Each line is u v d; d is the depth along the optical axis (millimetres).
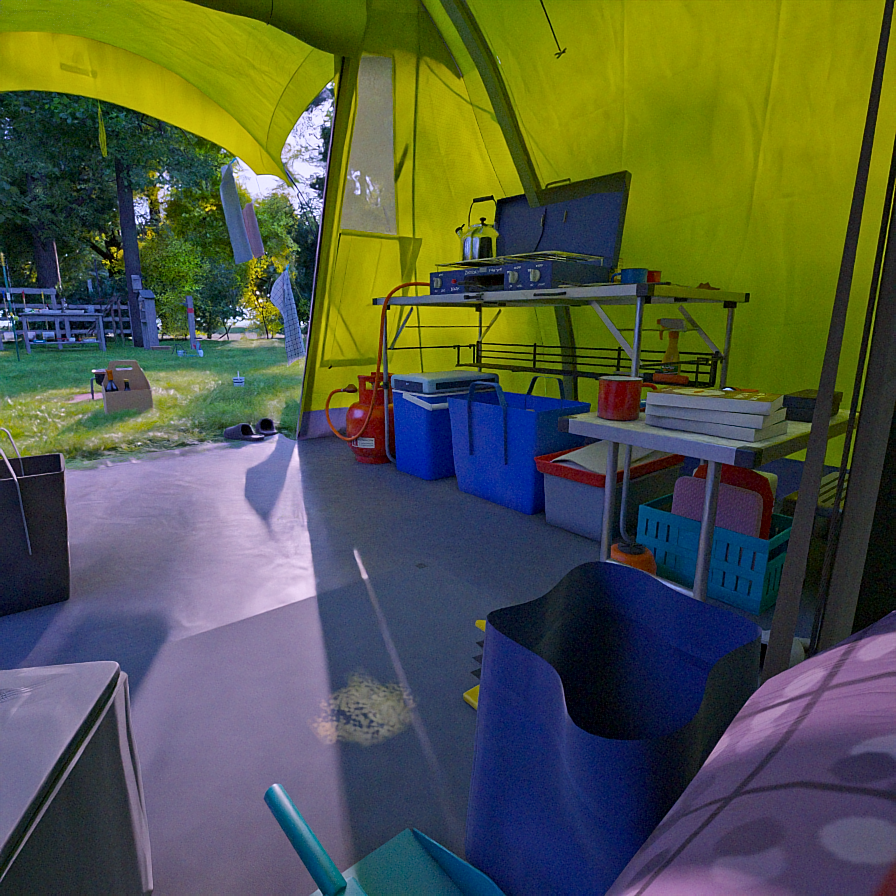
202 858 617
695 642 584
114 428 2992
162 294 15376
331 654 1003
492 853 554
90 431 2913
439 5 1803
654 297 1831
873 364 303
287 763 753
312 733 809
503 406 1714
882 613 345
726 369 1714
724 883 143
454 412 1918
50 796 393
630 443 978
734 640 550
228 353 9938
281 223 18797
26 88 2992
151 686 911
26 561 1126
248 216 3924
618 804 399
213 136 3584
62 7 2466
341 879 529
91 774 447
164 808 681
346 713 851
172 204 18199
